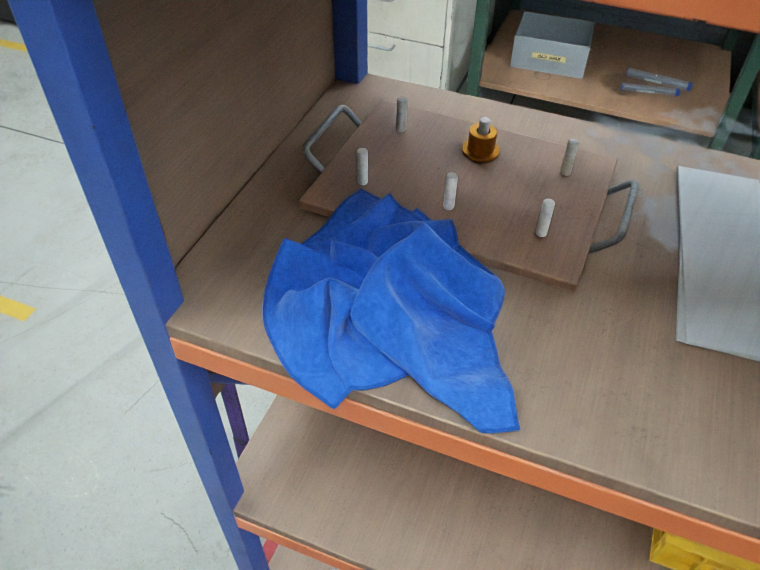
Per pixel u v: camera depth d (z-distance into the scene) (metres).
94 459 1.533
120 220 0.510
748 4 0.249
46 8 0.386
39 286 1.901
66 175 2.251
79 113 0.441
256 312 0.614
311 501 0.908
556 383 0.564
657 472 0.508
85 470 1.514
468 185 0.725
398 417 0.561
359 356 0.574
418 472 0.939
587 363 0.579
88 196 0.504
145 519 1.437
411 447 0.966
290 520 0.889
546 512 0.900
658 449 0.522
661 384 0.564
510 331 0.602
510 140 0.784
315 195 0.711
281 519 0.890
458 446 0.553
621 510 0.528
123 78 0.510
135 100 0.531
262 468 0.940
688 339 0.588
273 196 0.728
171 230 0.632
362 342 0.574
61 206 2.141
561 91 2.276
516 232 0.675
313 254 0.614
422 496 0.915
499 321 0.610
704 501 0.492
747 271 0.646
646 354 0.586
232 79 0.658
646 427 0.535
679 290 0.634
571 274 0.635
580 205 0.705
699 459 0.516
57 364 1.715
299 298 0.581
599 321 0.611
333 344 0.569
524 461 0.534
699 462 0.514
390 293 0.569
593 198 0.713
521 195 0.715
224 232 0.687
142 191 0.517
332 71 0.883
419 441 0.572
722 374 0.572
